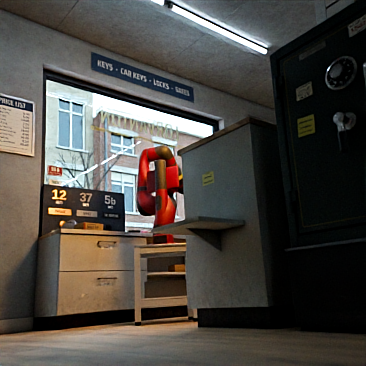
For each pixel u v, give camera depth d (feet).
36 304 10.117
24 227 10.479
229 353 3.457
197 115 15.599
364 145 4.979
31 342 6.328
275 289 5.896
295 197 5.560
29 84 11.459
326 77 5.464
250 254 6.071
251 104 17.322
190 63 14.317
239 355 3.314
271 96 17.031
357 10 5.301
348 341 4.041
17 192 10.574
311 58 5.712
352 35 5.297
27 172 10.843
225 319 6.391
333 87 5.365
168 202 9.603
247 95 16.809
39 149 11.182
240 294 6.130
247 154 6.356
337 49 5.429
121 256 10.476
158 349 4.033
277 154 6.668
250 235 6.113
